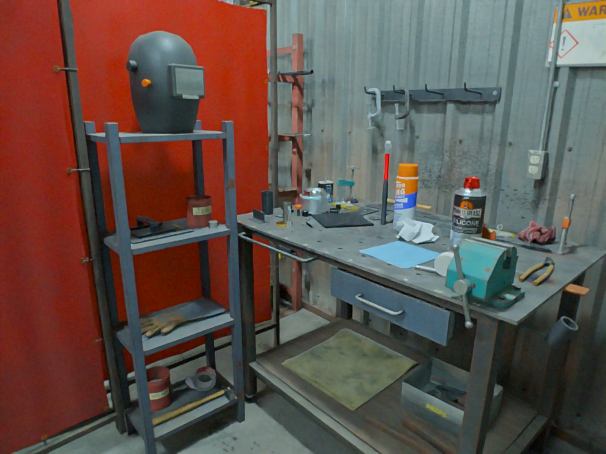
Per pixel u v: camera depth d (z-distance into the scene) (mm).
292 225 1656
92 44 1435
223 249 1990
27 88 1227
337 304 2704
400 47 2041
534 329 1051
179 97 1335
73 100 1315
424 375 1746
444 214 2009
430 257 1297
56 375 1463
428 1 1888
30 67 1220
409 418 1524
